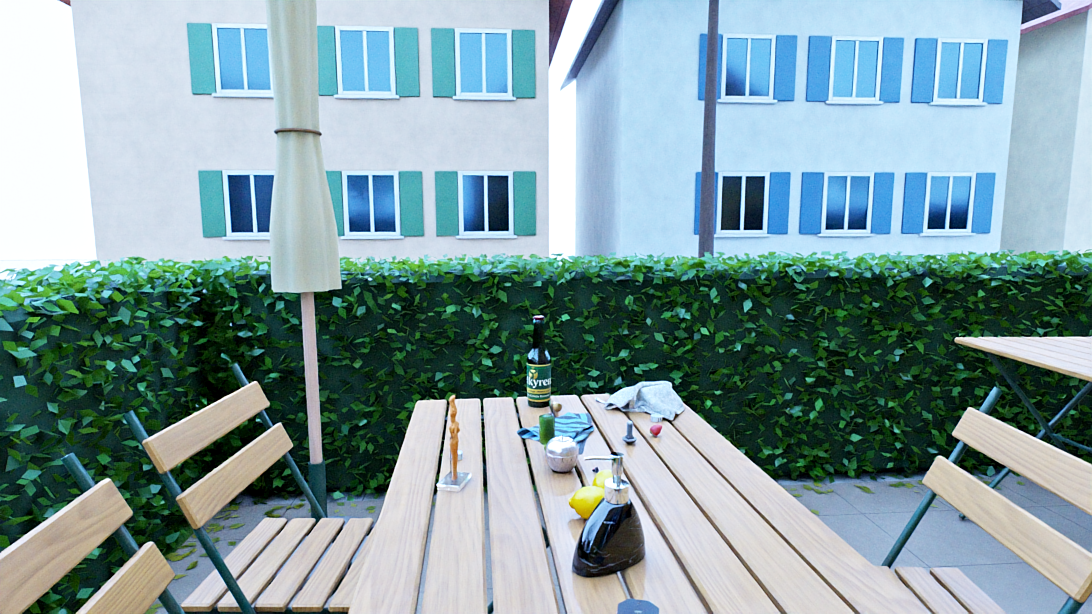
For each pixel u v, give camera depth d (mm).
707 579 799
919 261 2747
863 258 2724
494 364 2710
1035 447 1117
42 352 1685
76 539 853
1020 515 1082
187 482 2416
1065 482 1031
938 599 1227
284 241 1998
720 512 983
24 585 750
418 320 2658
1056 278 2862
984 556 2219
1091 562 931
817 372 2771
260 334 2614
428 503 1021
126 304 2077
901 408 2888
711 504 1011
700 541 894
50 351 1690
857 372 2847
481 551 869
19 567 755
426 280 2646
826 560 843
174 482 1171
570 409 1529
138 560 940
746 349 2791
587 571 802
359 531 1506
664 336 2753
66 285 1755
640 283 2689
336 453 2708
